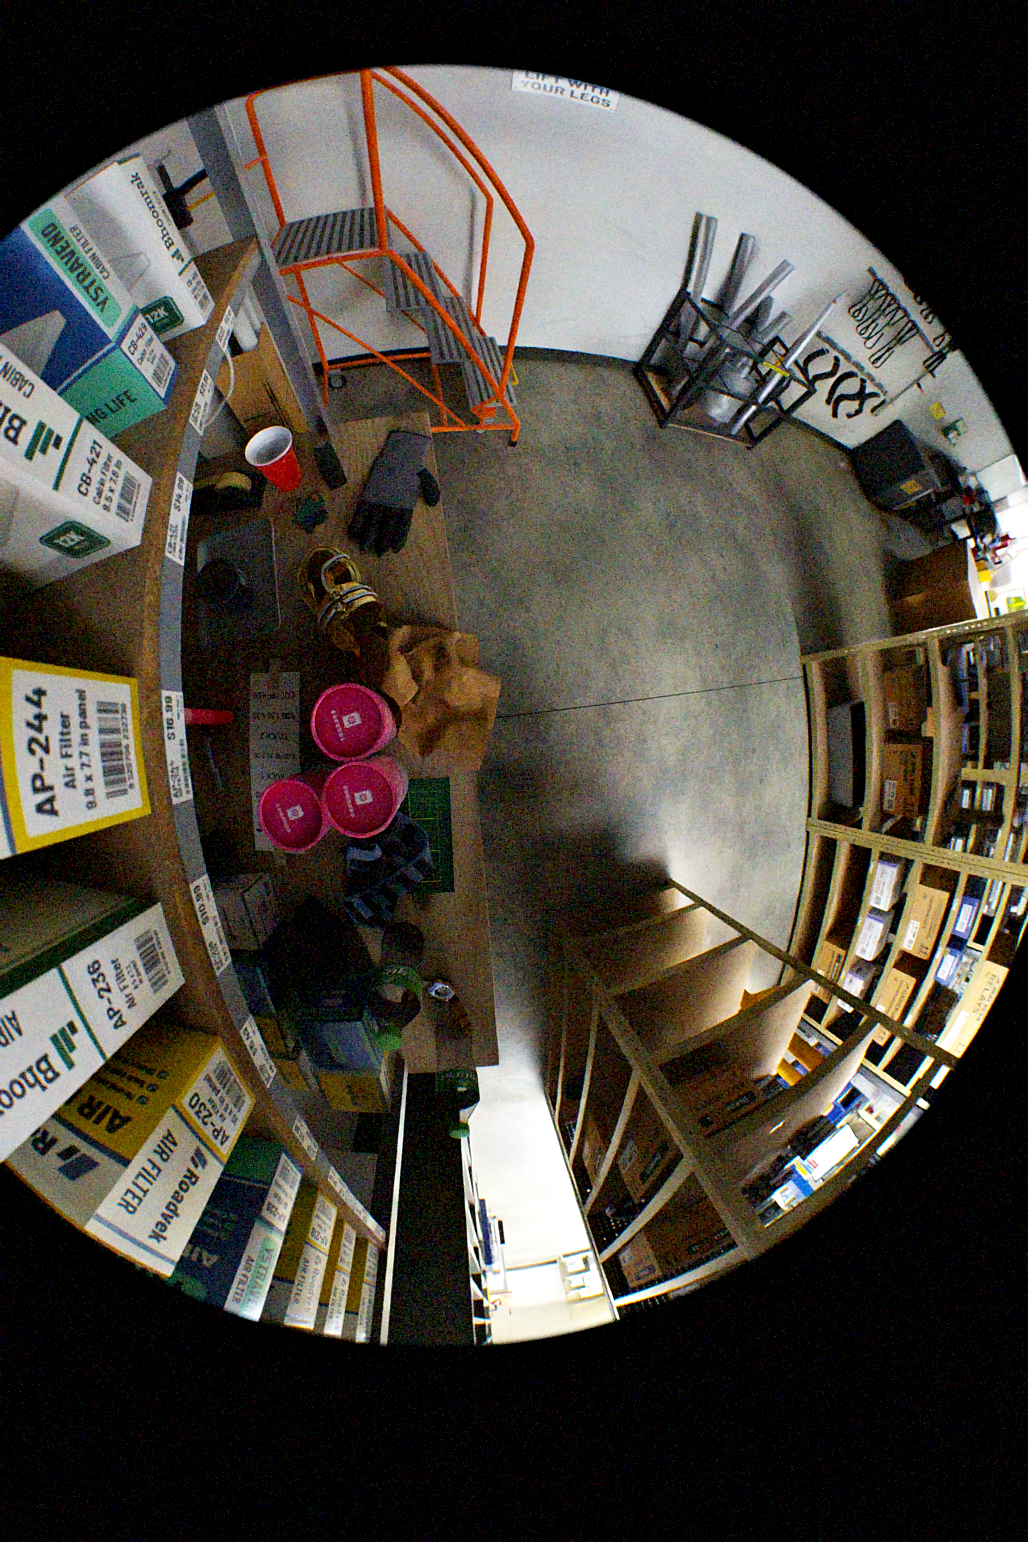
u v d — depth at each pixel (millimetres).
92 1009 80
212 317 164
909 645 972
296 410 796
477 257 891
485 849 1463
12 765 74
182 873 159
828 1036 792
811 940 1353
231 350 563
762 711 1486
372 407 1537
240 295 190
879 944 748
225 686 584
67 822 96
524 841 1465
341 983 516
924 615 1208
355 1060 413
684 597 1504
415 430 601
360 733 425
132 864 149
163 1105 81
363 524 583
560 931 1271
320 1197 129
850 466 1569
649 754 1478
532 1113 1397
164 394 153
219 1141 93
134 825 150
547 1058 1418
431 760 580
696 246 543
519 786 1473
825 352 705
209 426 638
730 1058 530
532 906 1454
